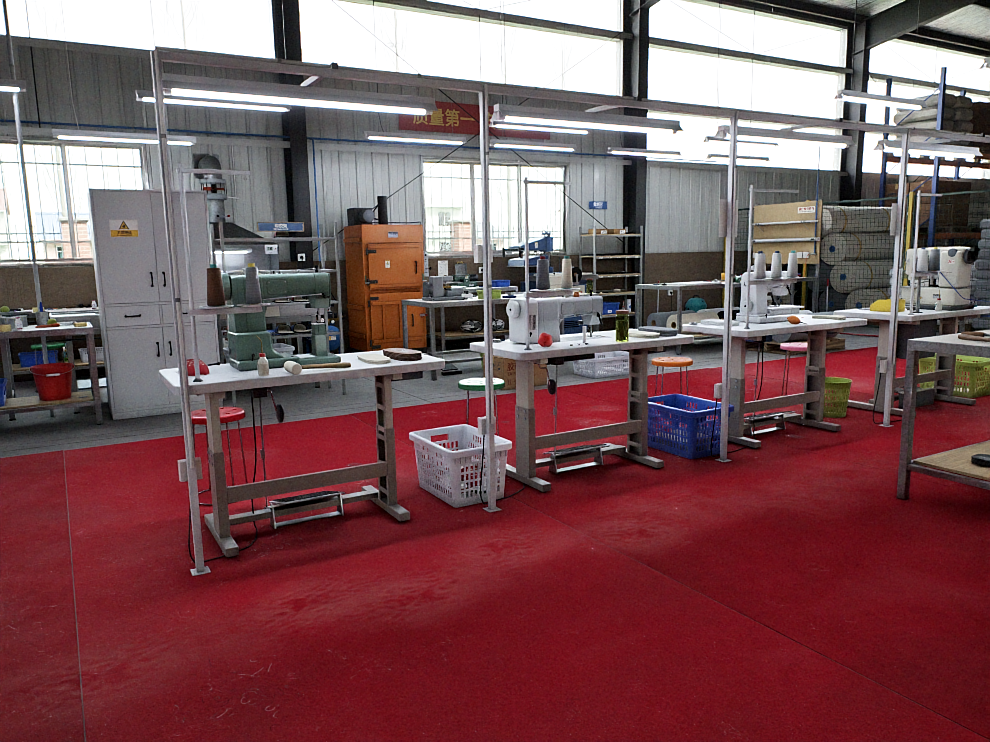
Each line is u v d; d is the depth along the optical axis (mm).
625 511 3668
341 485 4178
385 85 9773
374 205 9909
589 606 2695
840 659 2315
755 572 2948
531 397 4016
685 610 2650
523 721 2042
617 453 4644
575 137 11344
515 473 4182
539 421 5657
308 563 3124
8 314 6016
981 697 2107
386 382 3589
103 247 5818
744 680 2214
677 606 2681
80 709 2137
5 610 2756
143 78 8398
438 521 3584
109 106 8271
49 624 2643
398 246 9199
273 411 6234
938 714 2037
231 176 8979
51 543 3404
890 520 3475
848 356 8660
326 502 3661
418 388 7168
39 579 3020
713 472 4277
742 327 4741
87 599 2833
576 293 4260
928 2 12829
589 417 5759
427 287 7651
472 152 10416
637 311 9677
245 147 9028
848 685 2178
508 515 3646
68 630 2597
